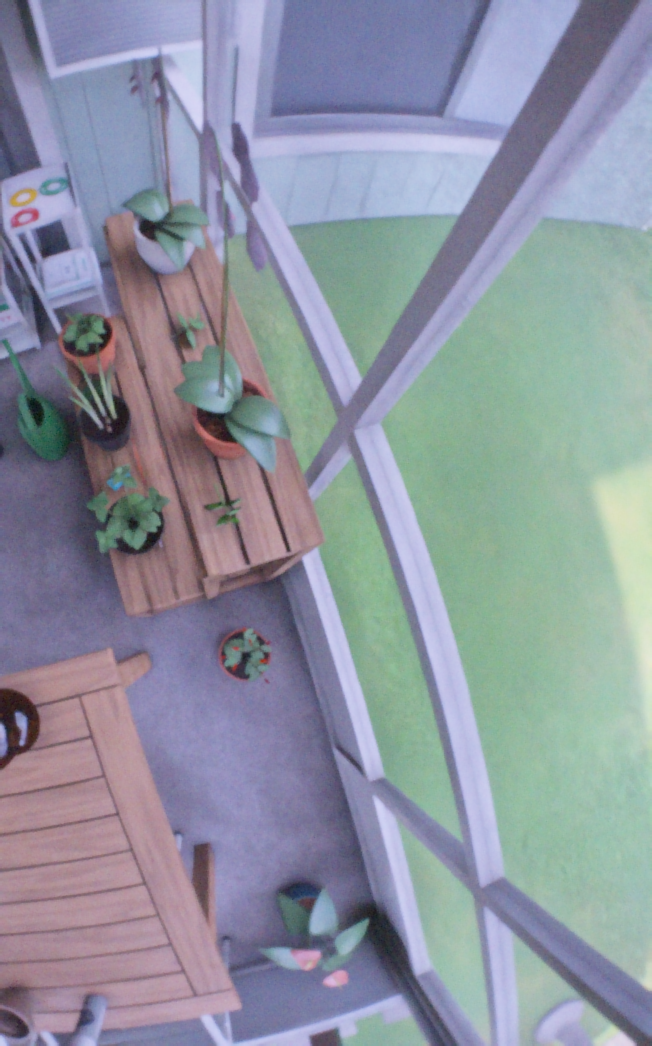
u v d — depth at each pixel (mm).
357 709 1140
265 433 685
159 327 872
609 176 163
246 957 1381
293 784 1497
